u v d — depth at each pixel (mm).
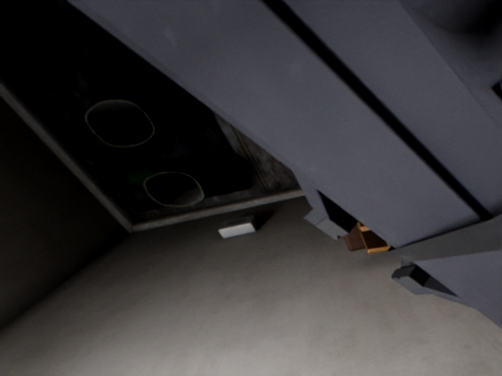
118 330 549
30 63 818
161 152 996
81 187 949
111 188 1040
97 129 702
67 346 533
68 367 482
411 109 50
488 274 85
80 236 884
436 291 136
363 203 78
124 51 834
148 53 60
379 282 536
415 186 64
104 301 656
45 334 581
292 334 456
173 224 1075
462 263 85
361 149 60
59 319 622
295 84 52
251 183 1108
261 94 58
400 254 93
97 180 996
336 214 117
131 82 876
